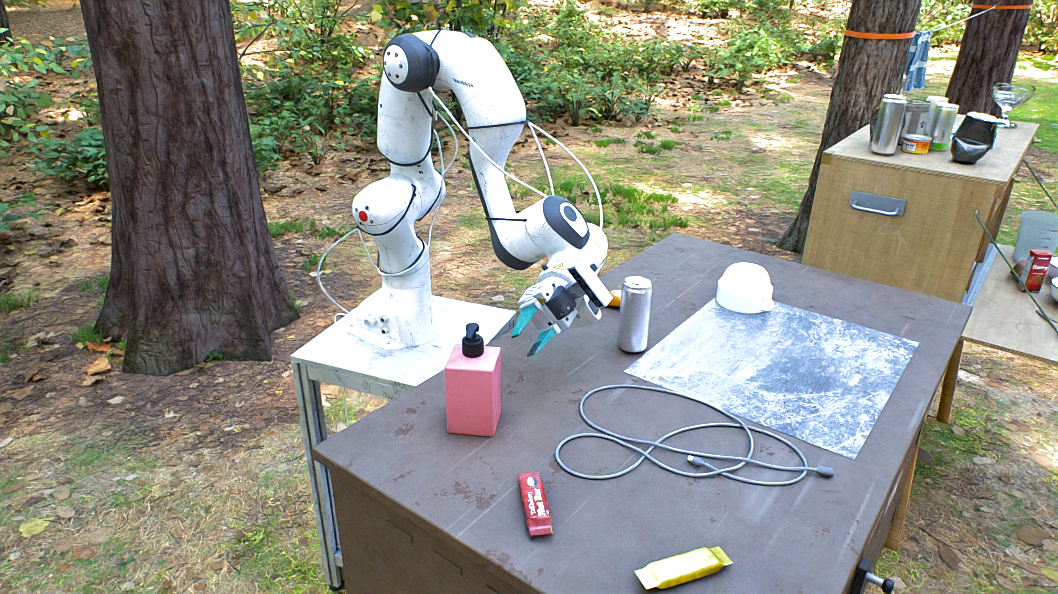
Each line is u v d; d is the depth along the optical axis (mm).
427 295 1637
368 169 5616
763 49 10715
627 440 1136
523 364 1347
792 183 5426
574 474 1059
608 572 896
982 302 1955
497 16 12670
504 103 1252
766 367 1346
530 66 8466
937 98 1923
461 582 1007
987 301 1961
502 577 909
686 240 1945
